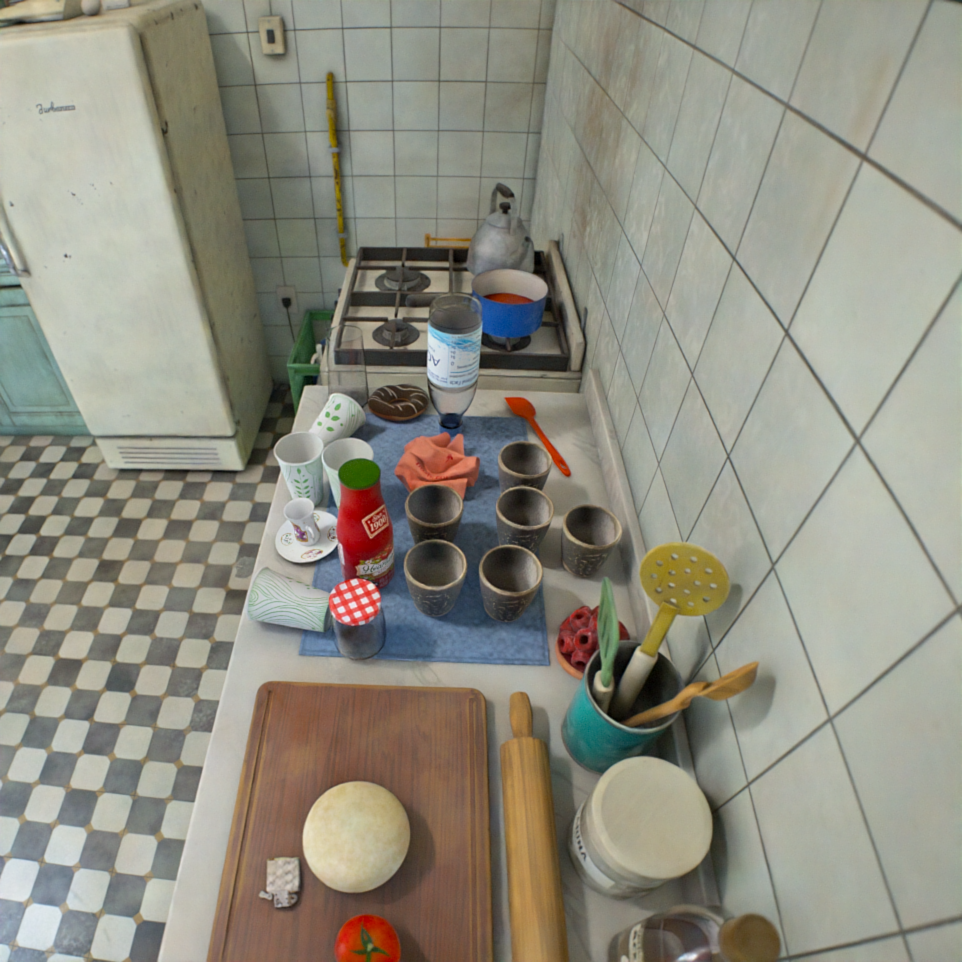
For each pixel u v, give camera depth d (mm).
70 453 2477
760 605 551
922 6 330
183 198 1607
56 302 1786
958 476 323
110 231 1610
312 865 613
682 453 754
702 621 678
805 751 463
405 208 2119
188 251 1672
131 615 1947
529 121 1868
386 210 2128
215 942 598
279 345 2592
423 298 1224
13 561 2101
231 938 601
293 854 657
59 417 2431
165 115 1447
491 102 1833
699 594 598
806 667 471
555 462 1080
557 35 1588
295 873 635
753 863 525
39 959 1305
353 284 1520
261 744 744
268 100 1862
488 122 1880
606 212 1114
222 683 1788
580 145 1325
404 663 836
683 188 740
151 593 2004
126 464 2329
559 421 1167
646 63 864
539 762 687
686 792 588
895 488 376
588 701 655
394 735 749
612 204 1072
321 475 993
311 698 782
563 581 921
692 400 723
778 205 518
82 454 2471
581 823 621
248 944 597
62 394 2339
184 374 1979
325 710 771
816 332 466
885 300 384
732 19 585
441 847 661
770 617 532
